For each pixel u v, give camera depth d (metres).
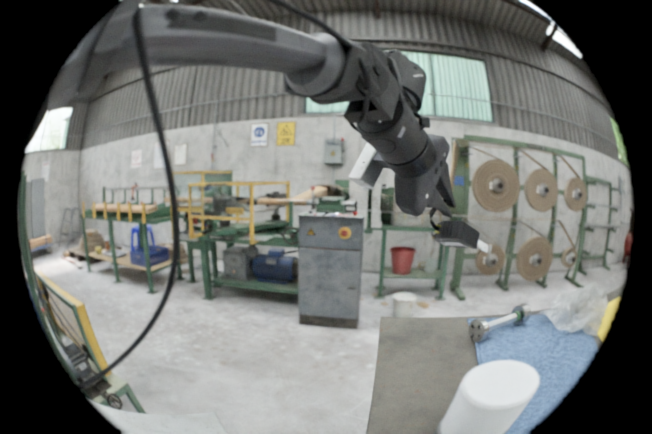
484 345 0.479
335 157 3.565
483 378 0.146
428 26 3.251
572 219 3.157
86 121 4.535
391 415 0.322
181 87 3.992
